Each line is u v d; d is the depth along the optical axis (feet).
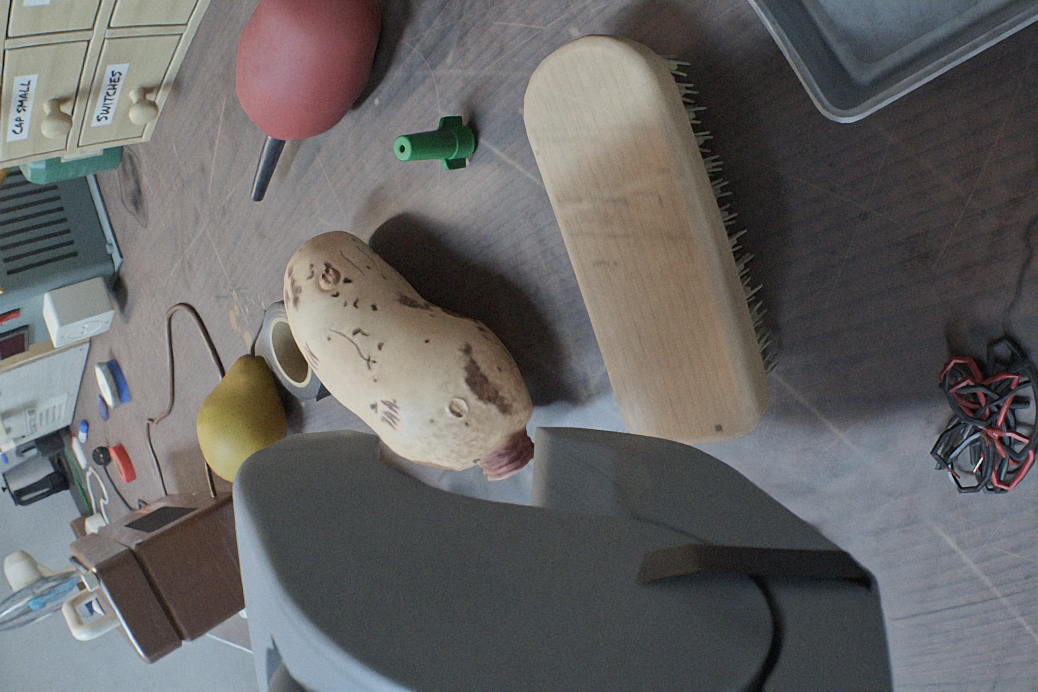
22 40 0.812
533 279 0.767
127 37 0.999
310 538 0.215
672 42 0.564
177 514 1.587
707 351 0.508
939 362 0.496
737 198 0.577
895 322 0.514
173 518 1.542
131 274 1.769
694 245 0.486
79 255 1.743
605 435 0.424
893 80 0.391
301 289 0.782
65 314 1.679
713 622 0.170
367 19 0.693
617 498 0.356
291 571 0.189
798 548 0.219
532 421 0.844
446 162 0.735
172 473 2.158
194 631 1.384
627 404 0.576
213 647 6.524
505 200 0.755
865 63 0.452
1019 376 0.432
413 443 0.704
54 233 1.693
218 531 1.518
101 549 1.457
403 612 0.172
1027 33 0.361
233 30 1.019
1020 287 0.430
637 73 0.468
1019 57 0.373
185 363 1.649
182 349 1.631
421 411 0.685
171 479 2.202
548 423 0.827
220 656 6.535
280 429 1.215
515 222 0.756
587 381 0.764
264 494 0.251
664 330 0.528
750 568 0.192
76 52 0.939
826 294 0.550
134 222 1.622
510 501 0.927
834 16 0.454
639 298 0.534
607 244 0.537
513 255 0.775
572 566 0.207
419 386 0.683
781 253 0.567
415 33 0.758
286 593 0.177
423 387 0.683
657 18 0.564
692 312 0.506
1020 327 0.438
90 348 2.533
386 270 0.803
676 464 0.323
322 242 0.824
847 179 0.505
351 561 0.201
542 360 0.799
